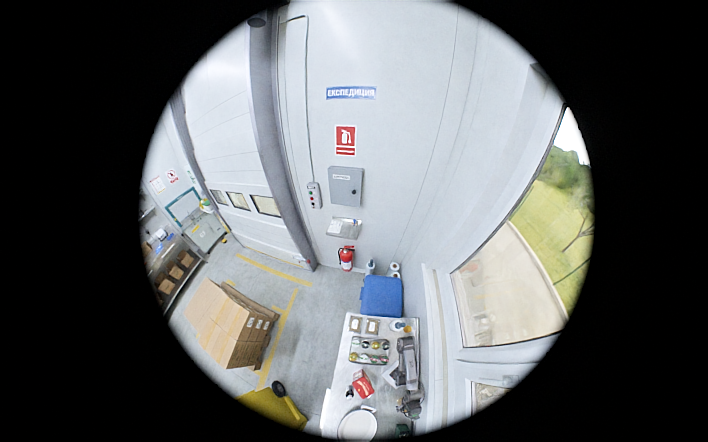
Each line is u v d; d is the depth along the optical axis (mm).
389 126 649
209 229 1545
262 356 729
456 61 327
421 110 558
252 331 712
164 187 703
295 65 422
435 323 542
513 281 1568
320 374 749
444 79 414
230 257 1630
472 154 477
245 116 580
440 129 603
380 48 361
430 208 956
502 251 2216
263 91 456
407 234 1203
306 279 1674
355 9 199
